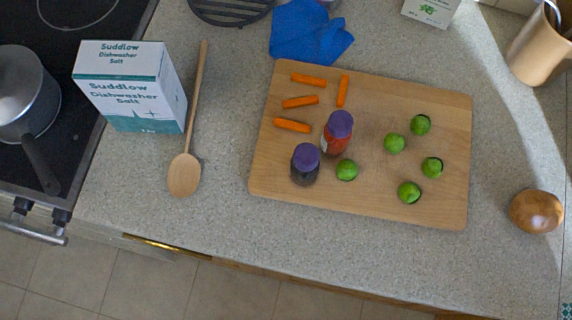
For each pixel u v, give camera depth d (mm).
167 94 638
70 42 805
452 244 716
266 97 785
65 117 755
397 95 774
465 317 1156
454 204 715
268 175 717
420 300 685
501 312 682
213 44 816
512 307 686
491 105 803
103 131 769
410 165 733
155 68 581
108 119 703
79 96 770
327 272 693
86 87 599
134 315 1502
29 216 1230
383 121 756
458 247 714
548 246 721
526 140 783
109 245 1576
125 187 721
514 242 721
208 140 754
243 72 799
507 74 827
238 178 736
